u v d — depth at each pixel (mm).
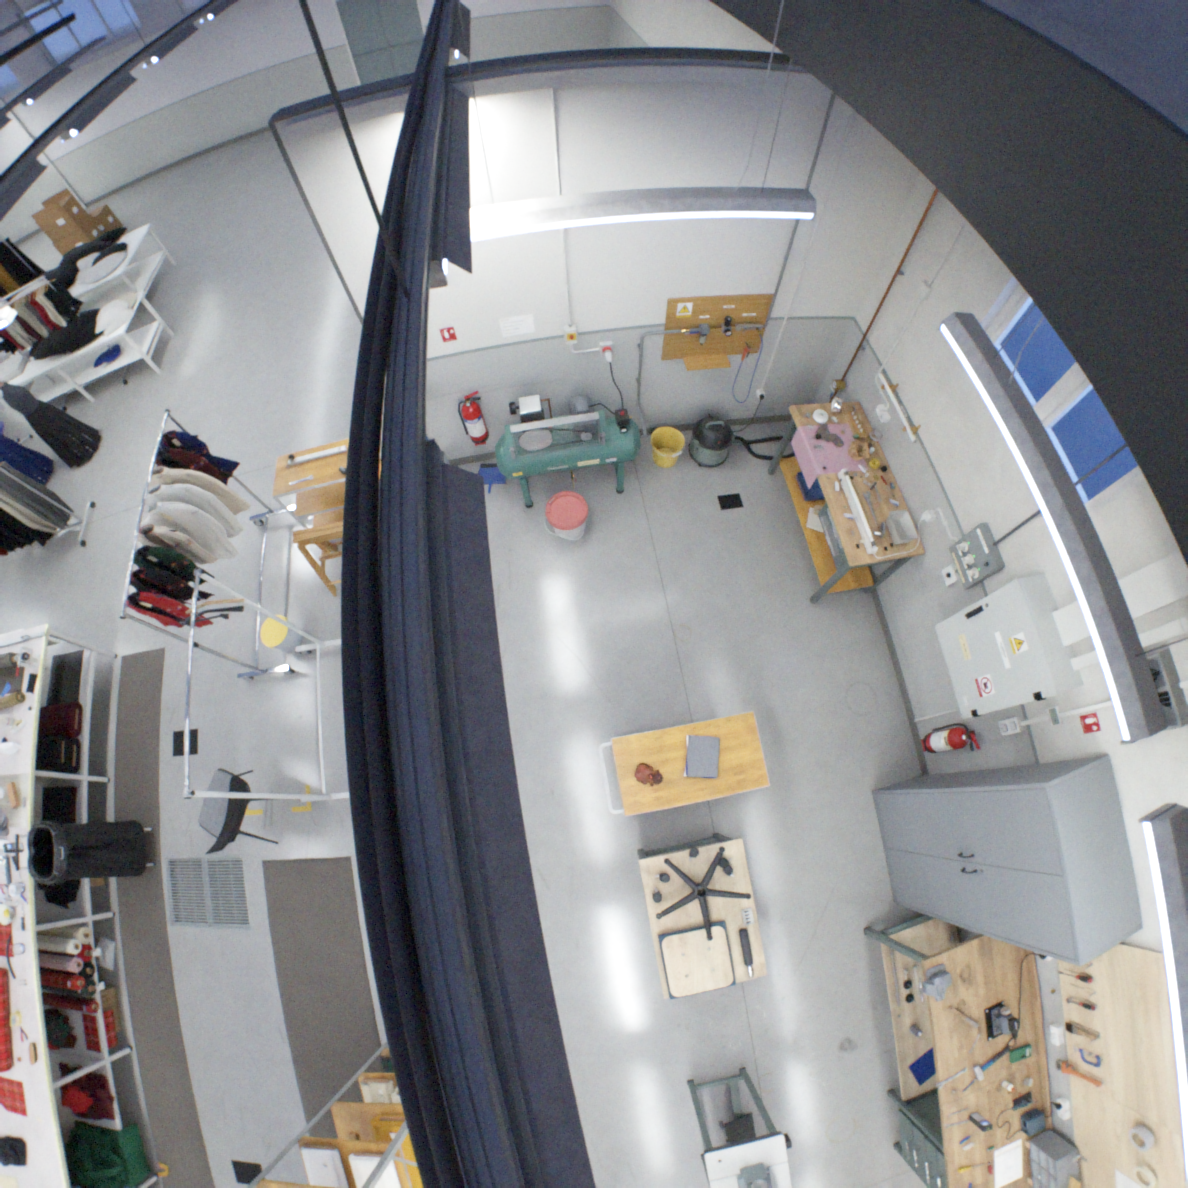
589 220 1741
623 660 3849
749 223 2578
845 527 3246
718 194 1726
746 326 3304
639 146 2072
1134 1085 1407
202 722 3659
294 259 5615
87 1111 2166
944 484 2871
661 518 4224
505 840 757
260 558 4138
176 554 2618
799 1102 2761
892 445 3332
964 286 2240
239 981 2996
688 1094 2817
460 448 4195
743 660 3845
